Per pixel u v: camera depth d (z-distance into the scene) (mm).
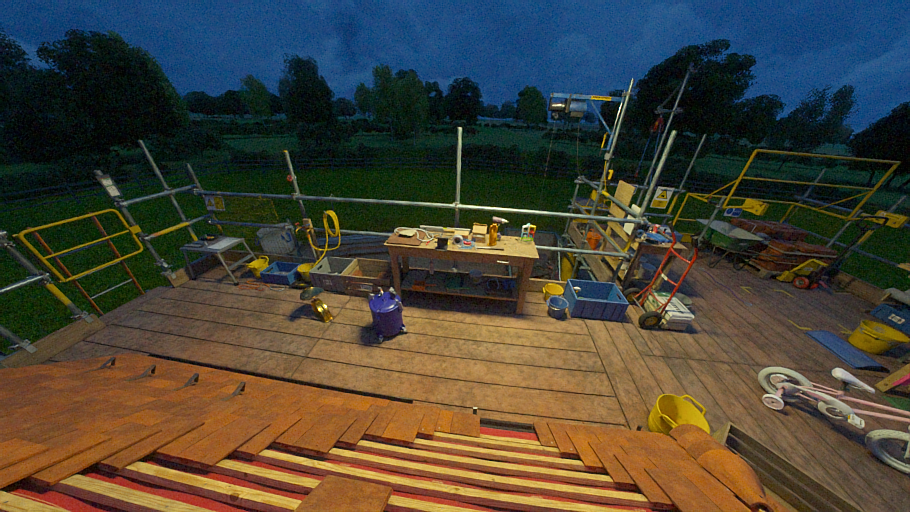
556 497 902
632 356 2339
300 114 42909
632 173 21386
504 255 2411
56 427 817
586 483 991
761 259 3739
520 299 2715
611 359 2306
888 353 2413
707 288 3388
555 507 818
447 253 2495
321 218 11592
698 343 2497
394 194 15469
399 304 2328
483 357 2302
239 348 2251
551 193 17012
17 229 9812
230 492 719
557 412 1865
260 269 3168
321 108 43692
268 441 973
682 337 2564
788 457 1592
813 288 3391
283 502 713
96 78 23131
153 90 27346
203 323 2496
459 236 2507
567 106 3194
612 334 2587
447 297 3053
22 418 835
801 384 1824
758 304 3098
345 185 16965
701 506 836
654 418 1702
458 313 2813
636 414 1854
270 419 1111
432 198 14849
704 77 39010
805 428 1757
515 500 837
